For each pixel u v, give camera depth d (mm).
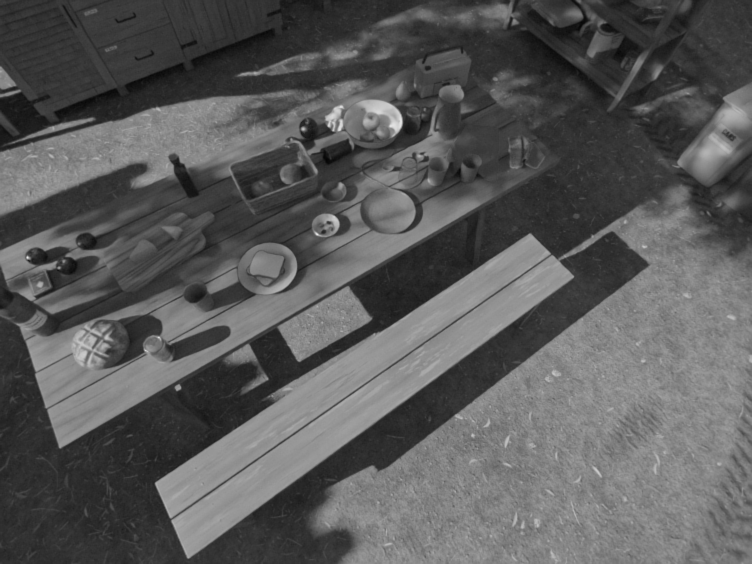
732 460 2091
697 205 2769
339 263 1682
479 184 1865
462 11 3638
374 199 1811
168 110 3080
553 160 1931
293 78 3246
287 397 1751
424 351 1845
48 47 2655
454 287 1982
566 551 1914
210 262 1677
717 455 2101
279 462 1642
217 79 3227
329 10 3621
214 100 3132
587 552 1913
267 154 1806
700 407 2202
